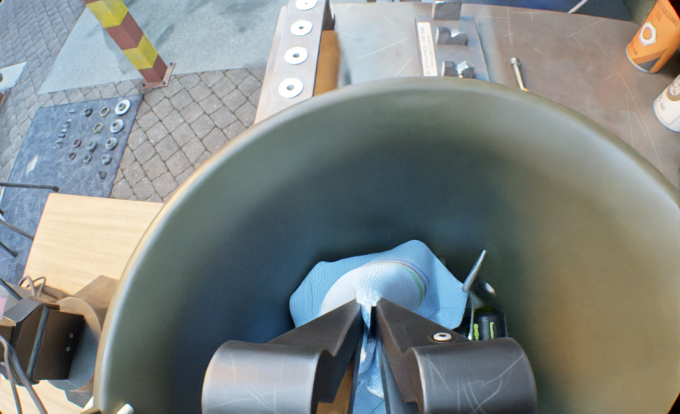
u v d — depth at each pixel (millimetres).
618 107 423
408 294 186
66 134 1724
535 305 271
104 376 142
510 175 202
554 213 202
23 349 301
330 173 210
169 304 171
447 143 197
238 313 232
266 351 62
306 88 390
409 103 183
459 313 294
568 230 201
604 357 195
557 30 483
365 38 509
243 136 179
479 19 503
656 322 154
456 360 56
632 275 168
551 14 497
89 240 531
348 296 150
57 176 1625
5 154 1765
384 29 513
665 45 384
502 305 322
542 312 264
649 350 158
